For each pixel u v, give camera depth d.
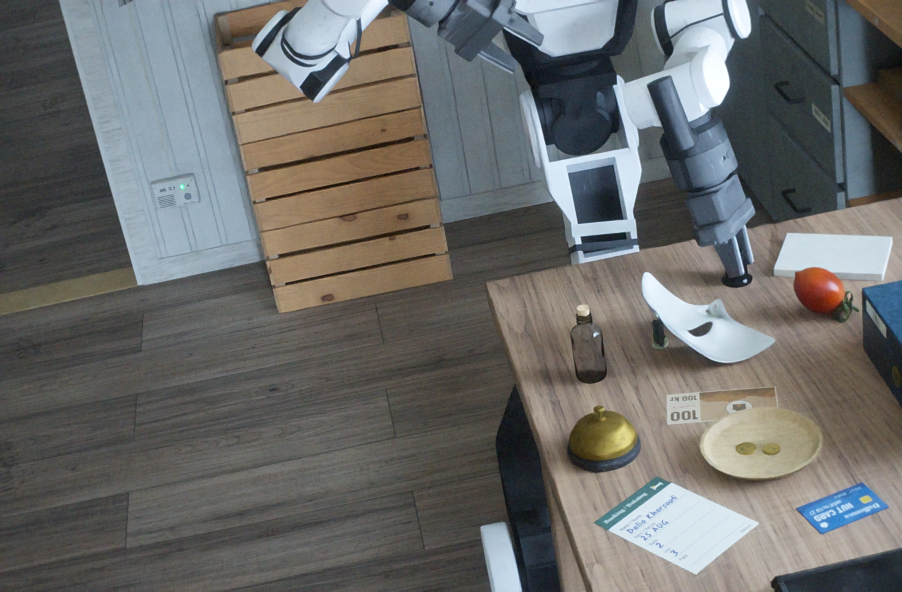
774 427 1.807
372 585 3.024
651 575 1.625
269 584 3.074
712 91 2.010
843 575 1.550
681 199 4.251
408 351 3.776
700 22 2.213
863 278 2.075
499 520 3.142
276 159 3.834
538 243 4.157
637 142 2.603
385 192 3.917
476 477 3.283
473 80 4.170
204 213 4.241
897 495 1.671
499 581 2.729
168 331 4.053
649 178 4.371
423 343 3.798
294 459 3.447
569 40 2.444
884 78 3.129
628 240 2.572
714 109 4.307
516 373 2.014
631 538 1.683
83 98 5.738
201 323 4.063
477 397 3.551
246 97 3.746
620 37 2.470
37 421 3.759
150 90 4.048
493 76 4.173
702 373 1.943
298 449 3.479
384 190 3.914
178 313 4.132
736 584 1.590
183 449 3.551
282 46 2.234
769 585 1.580
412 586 3.002
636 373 1.967
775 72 3.592
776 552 1.623
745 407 1.862
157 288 4.279
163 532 3.281
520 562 2.806
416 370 3.694
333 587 3.036
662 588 1.604
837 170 3.296
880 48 3.155
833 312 1.997
